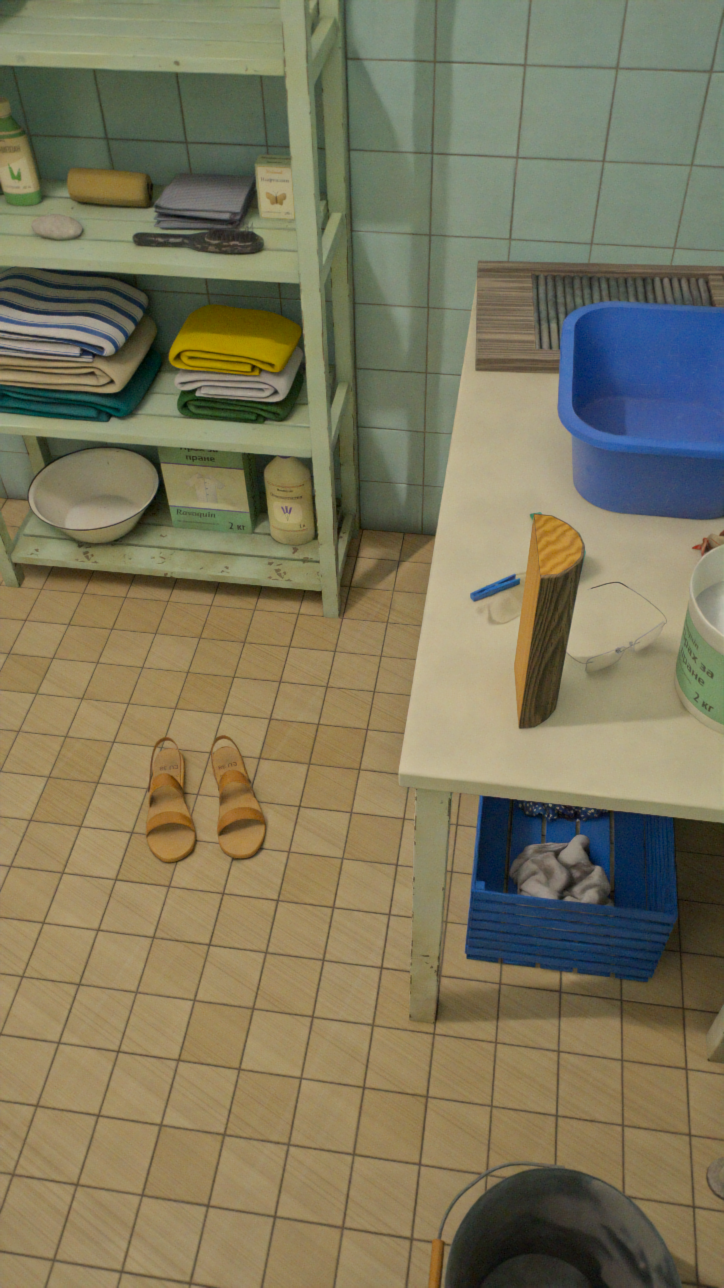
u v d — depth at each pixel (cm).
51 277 212.0
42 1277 152.1
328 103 182.4
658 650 132.4
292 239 185.4
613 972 179.0
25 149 188.7
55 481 247.9
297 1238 154.9
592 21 170.5
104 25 164.4
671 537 146.4
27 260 183.7
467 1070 170.8
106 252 183.4
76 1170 161.7
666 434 161.6
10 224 191.0
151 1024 176.9
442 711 126.4
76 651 234.0
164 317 223.3
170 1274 152.0
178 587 247.1
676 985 179.9
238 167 196.9
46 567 252.4
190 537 243.8
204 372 205.2
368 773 210.5
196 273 180.7
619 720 125.0
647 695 127.5
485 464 158.0
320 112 187.3
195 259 181.2
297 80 154.3
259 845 197.9
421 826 131.6
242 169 197.1
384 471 245.2
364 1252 153.5
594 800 118.9
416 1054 172.7
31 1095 169.3
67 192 199.3
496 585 139.1
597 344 162.2
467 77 179.4
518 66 177.0
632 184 188.6
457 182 192.9
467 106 182.9
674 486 143.7
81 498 252.4
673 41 170.8
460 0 171.0
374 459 243.1
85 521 247.8
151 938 187.4
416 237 201.9
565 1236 147.4
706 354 161.6
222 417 211.2
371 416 234.2
